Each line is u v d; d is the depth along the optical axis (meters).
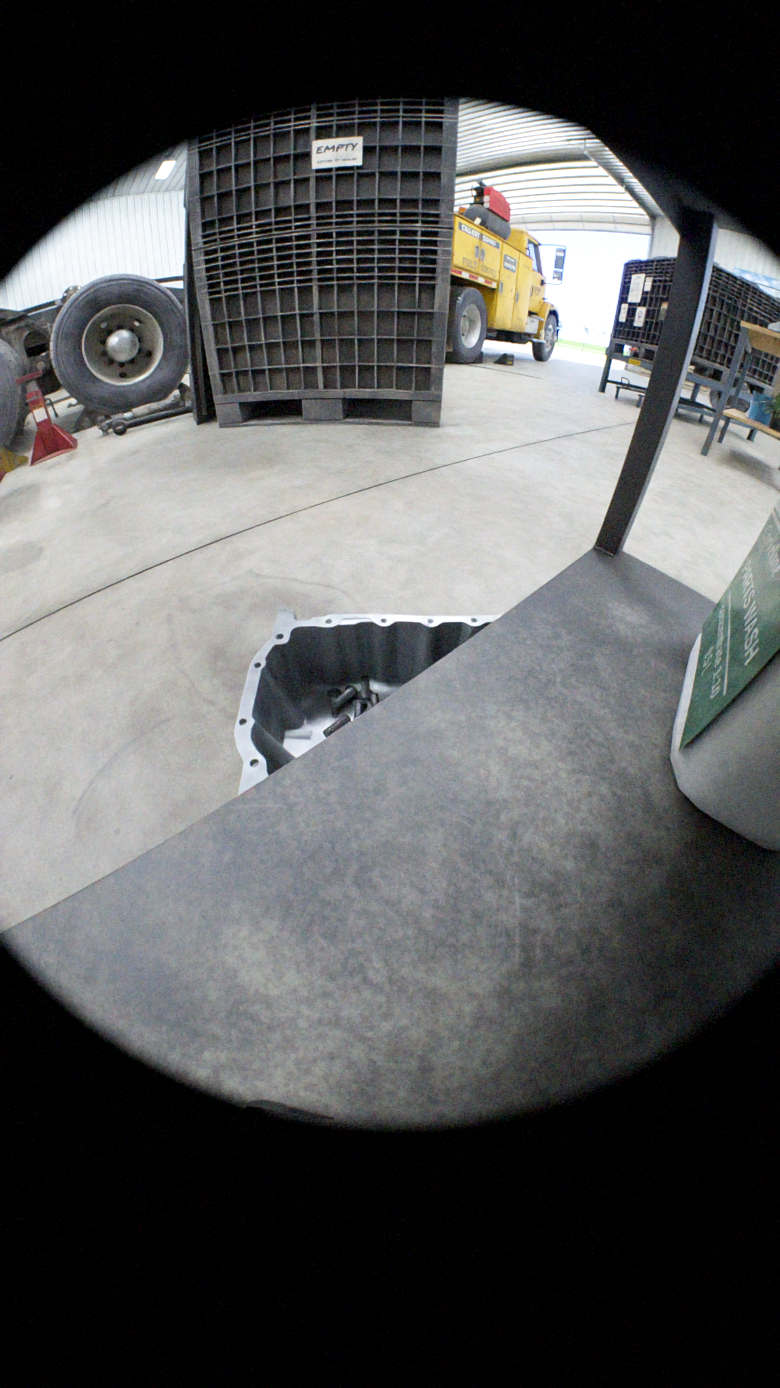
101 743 0.424
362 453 1.304
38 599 0.650
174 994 0.131
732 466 1.733
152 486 1.103
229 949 0.156
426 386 1.542
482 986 0.148
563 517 0.963
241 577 0.716
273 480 1.103
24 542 0.848
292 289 1.268
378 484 1.079
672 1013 0.119
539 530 0.897
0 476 1.046
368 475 1.134
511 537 0.862
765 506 1.267
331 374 1.526
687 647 0.344
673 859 0.192
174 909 0.168
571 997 0.139
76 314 1.552
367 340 1.417
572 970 0.150
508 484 1.121
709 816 0.211
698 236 0.208
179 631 0.596
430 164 0.895
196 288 1.306
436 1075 0.112
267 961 0.154
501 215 3.545
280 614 0.462
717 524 1.034
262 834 0.210
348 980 0.150
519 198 7.798
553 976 0.149
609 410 2.545
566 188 6.393
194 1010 0.126
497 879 0.194
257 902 0.178
